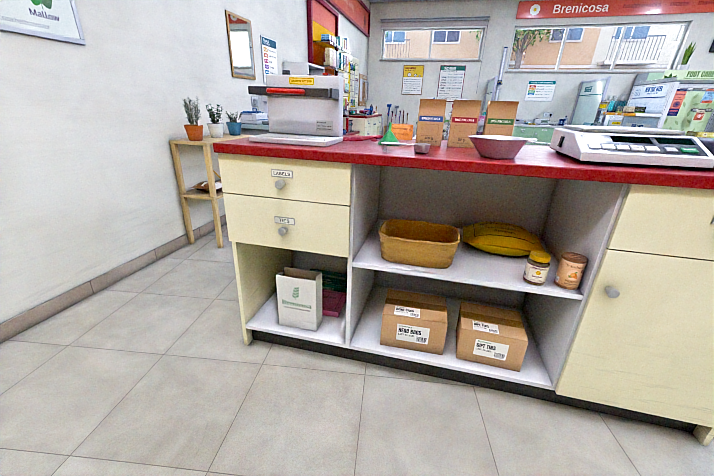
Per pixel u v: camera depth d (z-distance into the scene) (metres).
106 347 1.506
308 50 4.291
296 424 1.178
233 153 1.151
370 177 1.387
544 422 1.224
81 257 1.814
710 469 1.097
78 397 1.259
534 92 6.869
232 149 1.145
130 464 1.039
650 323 1.043
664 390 1.113
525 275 1.139
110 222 1.949
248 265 1.458
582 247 1.131
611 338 1.091
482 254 1.349
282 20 3.580
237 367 1.416
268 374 1.385
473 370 1.290
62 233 1.708
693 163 0.916
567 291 1.099
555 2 6.272
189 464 1.042
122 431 1.138
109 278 1.974
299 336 1.444
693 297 0.986
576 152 1.005
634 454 1.129
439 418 1.221
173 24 2.215
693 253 0.943
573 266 1.070
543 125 6.547
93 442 1.101
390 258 1.245
